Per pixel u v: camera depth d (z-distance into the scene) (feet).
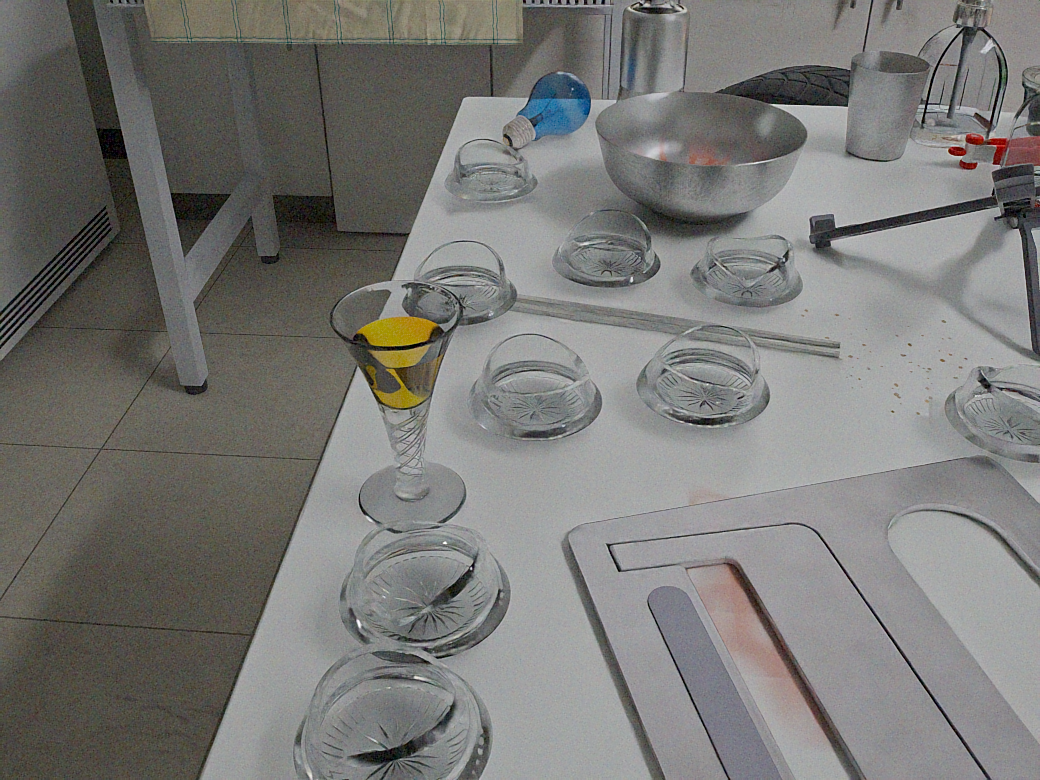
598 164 3.032
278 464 5.723
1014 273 2.456
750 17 6.914
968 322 2.263
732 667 1.441
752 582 1.579
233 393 6.309
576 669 1.462
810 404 2.004
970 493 1.750
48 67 6.834
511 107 3.459
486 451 1.886
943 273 2.456
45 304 6.957
